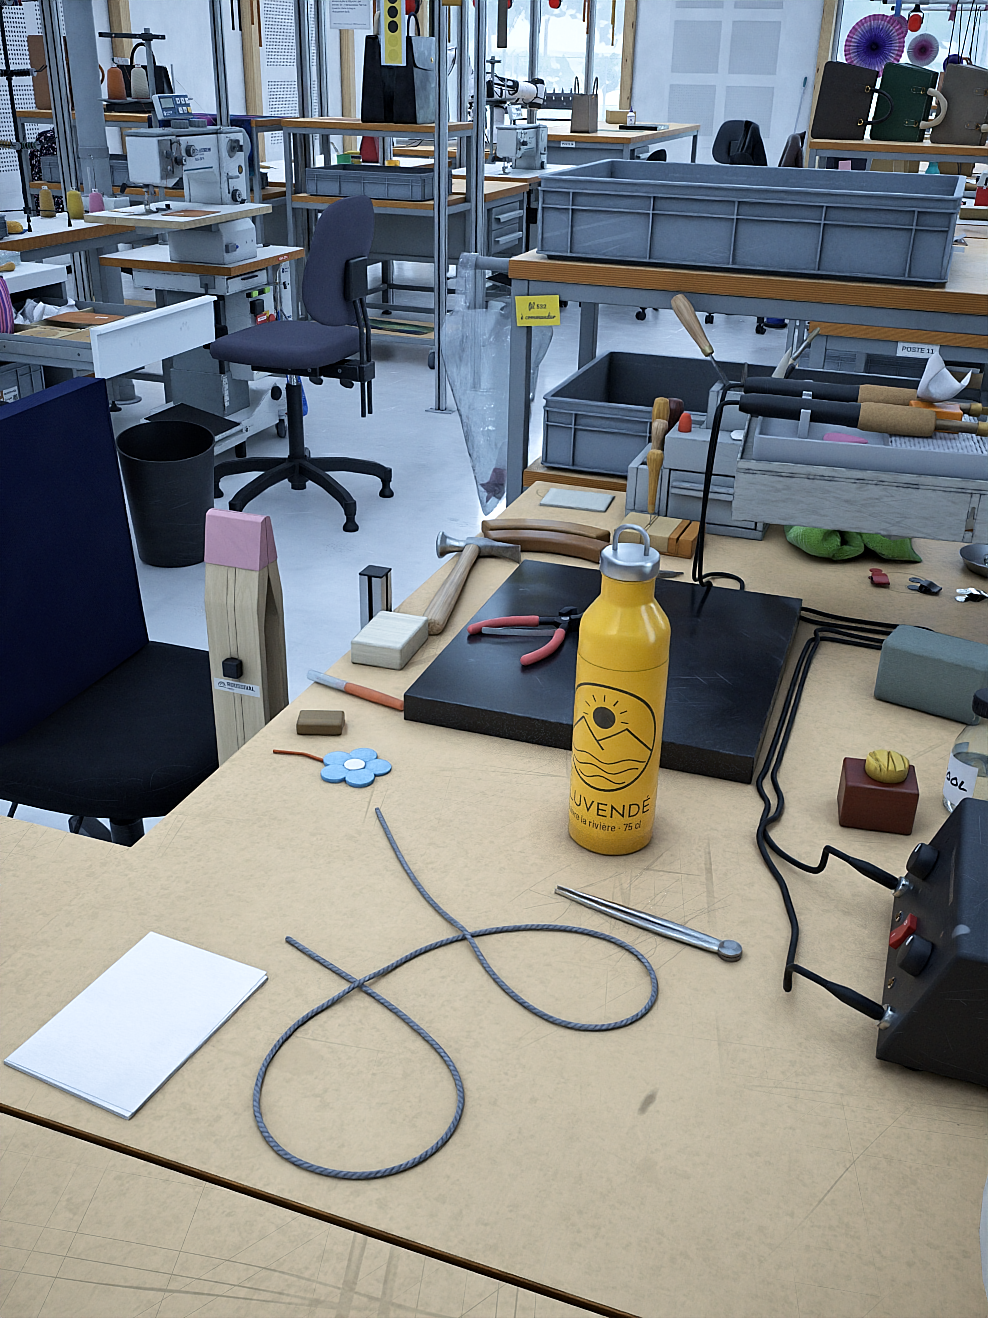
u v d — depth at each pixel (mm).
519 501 1876
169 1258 687
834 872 1029
